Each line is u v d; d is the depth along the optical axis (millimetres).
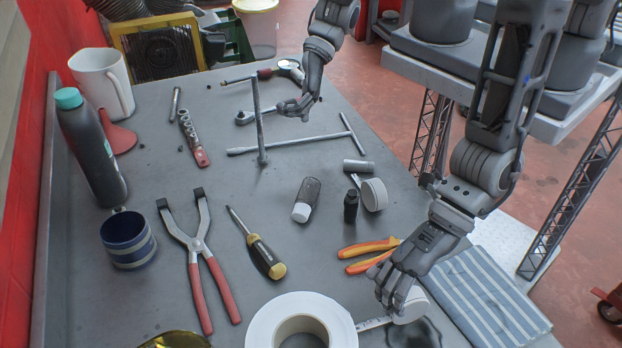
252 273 719
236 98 1121
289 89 1155
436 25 927
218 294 689
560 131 797
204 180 888
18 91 743
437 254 557
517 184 2128
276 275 693
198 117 1056
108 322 653
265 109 1054
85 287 698
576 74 780
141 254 705
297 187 873
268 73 1182
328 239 773
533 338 635
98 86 961
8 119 658
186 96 1127
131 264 706
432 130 1505
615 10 717
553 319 1589
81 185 876
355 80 2874
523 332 637
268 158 922
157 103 1102
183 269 725
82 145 722
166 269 724
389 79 2885
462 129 2467
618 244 1851
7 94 685
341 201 844
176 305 674
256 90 799
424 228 574
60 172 844
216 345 626
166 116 1059
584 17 718
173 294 689
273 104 1100
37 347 541
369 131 1015
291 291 694
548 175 2178
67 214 810
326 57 814
